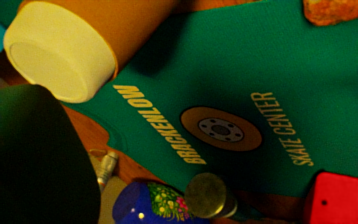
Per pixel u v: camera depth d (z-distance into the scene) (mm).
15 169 52
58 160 63
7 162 51
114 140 528
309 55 274
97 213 72
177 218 579
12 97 58
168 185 627
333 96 305
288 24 260
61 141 66
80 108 482
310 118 340
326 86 294
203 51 313
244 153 438
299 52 276
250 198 555
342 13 216
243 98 346
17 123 56
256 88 330
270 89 324
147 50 336
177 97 386
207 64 326
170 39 315
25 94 60
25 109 59
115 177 681
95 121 500
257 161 444
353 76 269
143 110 433
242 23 272
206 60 322
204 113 393
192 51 318
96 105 462
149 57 344
